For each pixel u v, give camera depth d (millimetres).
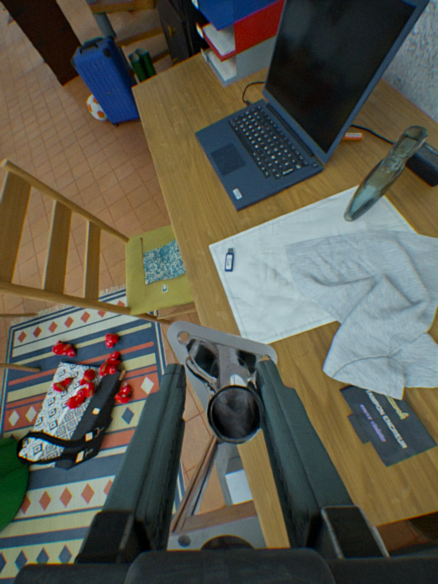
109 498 58
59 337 1359
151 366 1155
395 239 367
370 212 400
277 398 90
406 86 476
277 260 412
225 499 784
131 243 894
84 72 1561
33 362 1343
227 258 428
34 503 1062
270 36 555
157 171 577
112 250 1501
